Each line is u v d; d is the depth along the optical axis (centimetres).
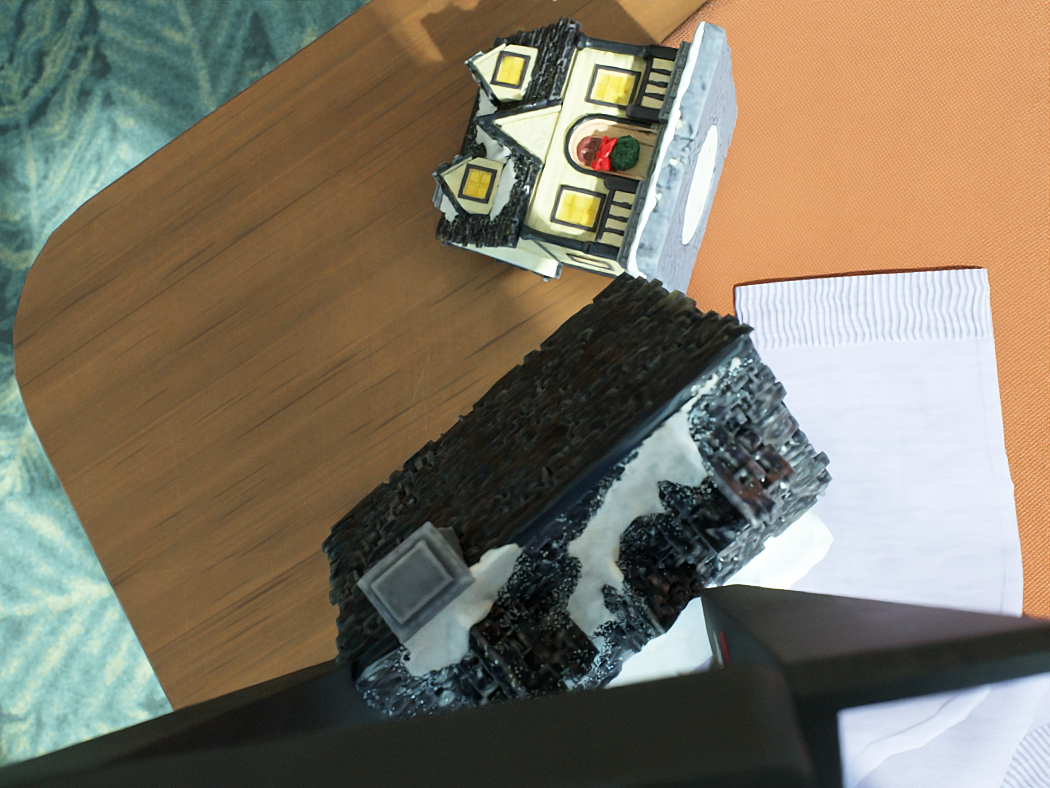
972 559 30.5
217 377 36.7
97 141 122.9
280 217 36.7
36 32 125.8
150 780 5.7
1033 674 5.7
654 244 26.3
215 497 36.4
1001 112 31.7
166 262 37.5
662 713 5.2
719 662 12.9
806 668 5.8
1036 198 31.3
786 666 5.9
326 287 36.1
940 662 5.7
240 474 36.3
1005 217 31.5
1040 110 31.5
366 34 36.5
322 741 5.6
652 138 28.8
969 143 31.8
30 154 124.8
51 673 119.1
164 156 37.8
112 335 37.8
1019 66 31.7
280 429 36.1
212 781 5.6
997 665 5.6
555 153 29.3
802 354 32.2
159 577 36.7
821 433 31.9
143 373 37.4
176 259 37.4
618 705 5.4
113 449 37.4
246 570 36.0
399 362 35.3
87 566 119.1
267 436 36.2
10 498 121.9
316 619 35.3
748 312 32.6
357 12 36.6
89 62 123.9
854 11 32.8
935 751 29.1
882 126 32.4
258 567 35.9
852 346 31.9
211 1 121.0
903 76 32.4
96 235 38.2
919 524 31.0
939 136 32.0
